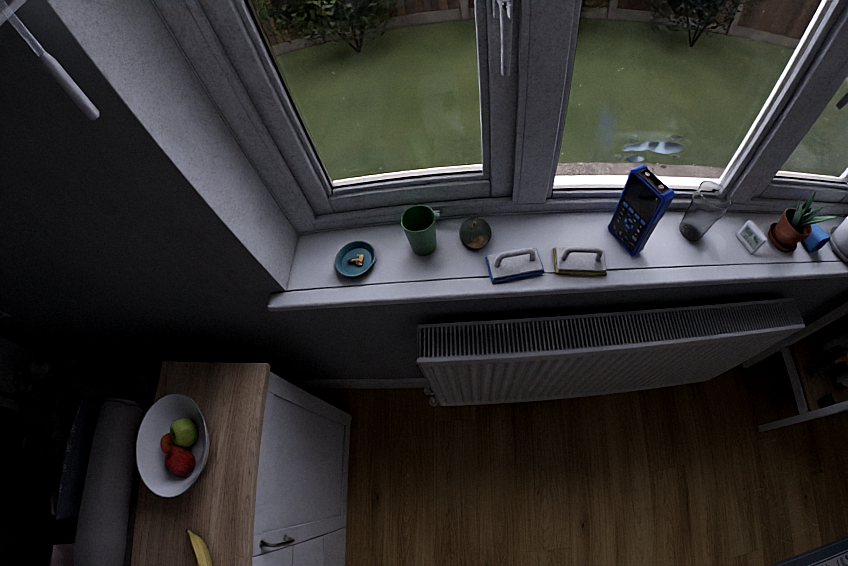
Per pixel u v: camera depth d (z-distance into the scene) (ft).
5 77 0.822
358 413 5.198
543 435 4.667
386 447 4.910
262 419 2.698
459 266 2.551
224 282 2.559
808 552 2.951
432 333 2.934
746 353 3.018
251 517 2.301
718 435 4.129
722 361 3.232
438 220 2.772
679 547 3.559
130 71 1.103
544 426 4.722
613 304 2.878
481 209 2.679
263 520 2.537
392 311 3.010
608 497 4.106
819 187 2.077
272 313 3.066
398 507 4.490
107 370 3.840
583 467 4.364
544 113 1.873
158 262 2.269
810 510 3.218
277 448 2.969
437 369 3.032
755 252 2.227
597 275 2.352
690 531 3.622
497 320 2.902
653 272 2.302
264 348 3.942
